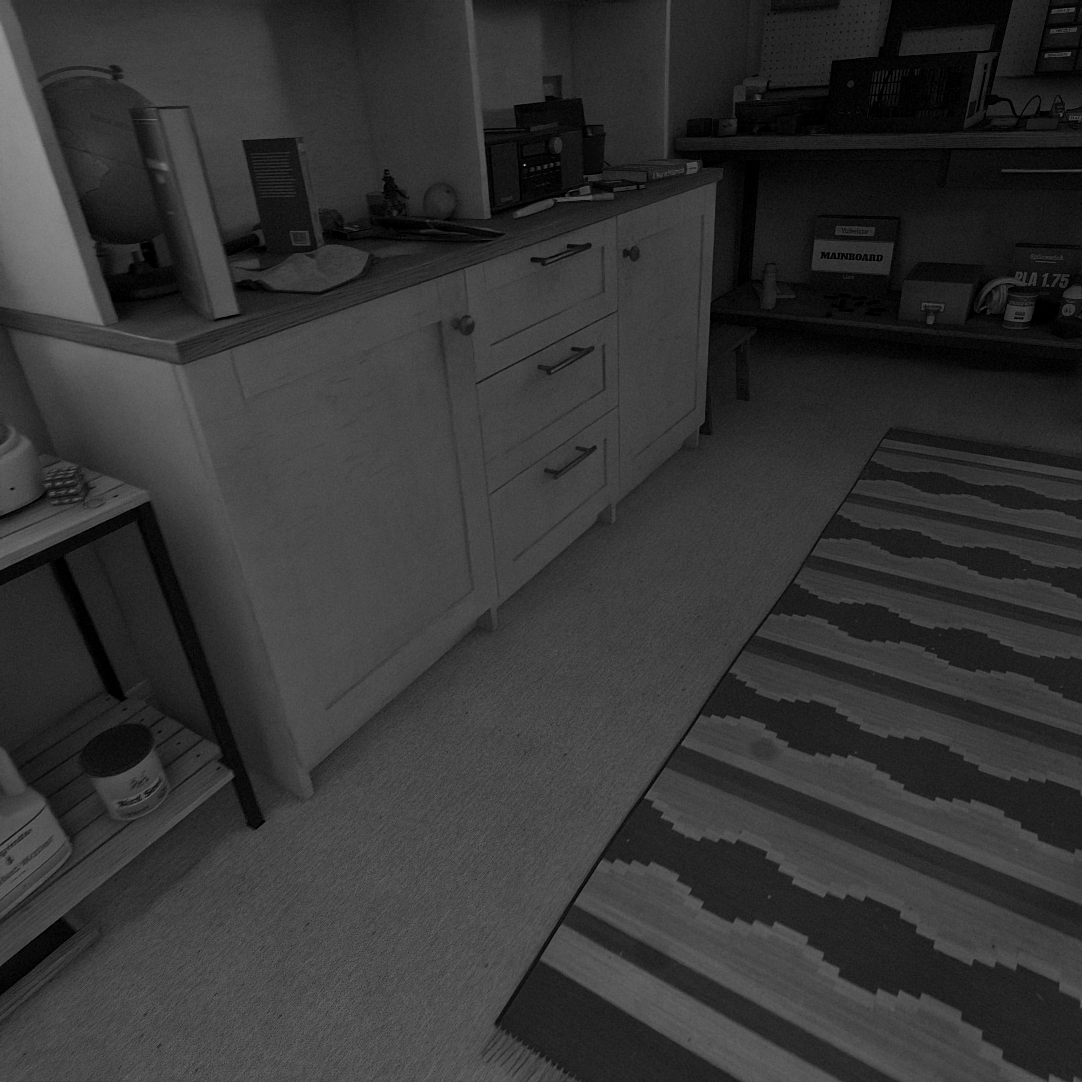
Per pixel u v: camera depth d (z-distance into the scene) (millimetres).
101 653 1353
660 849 1203
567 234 1549
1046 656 1525
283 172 1291
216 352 974
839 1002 994
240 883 1203
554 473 1676
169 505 1117
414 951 1092
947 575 1777
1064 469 2178
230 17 1315
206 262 951
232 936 1128
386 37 1491
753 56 3072
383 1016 1018
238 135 1377
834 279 3112
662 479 2286
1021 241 2860
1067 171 2140
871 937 1064
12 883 1016
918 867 1150
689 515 2095
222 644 1233
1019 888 1113
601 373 1814
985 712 1408
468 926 1119
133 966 1098
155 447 1062
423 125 1534
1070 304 2507
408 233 1413
